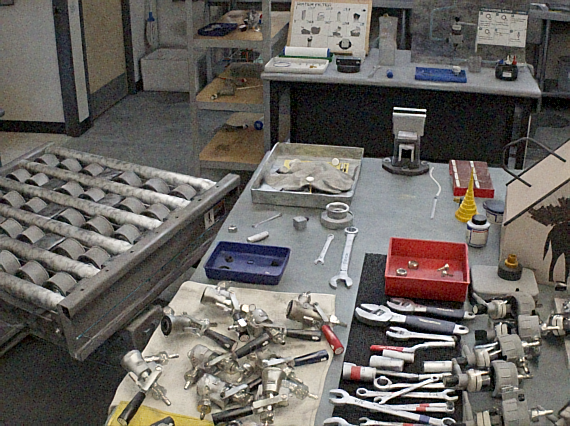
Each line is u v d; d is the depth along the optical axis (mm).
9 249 2208
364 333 1509
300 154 2434
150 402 1306
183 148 5061
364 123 4219
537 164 1804
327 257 1818
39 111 5325
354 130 4251
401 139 2281
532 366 1402
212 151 4185
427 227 1969
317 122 4271
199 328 1498
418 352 1446
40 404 2591
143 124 5549
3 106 5364
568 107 6060
